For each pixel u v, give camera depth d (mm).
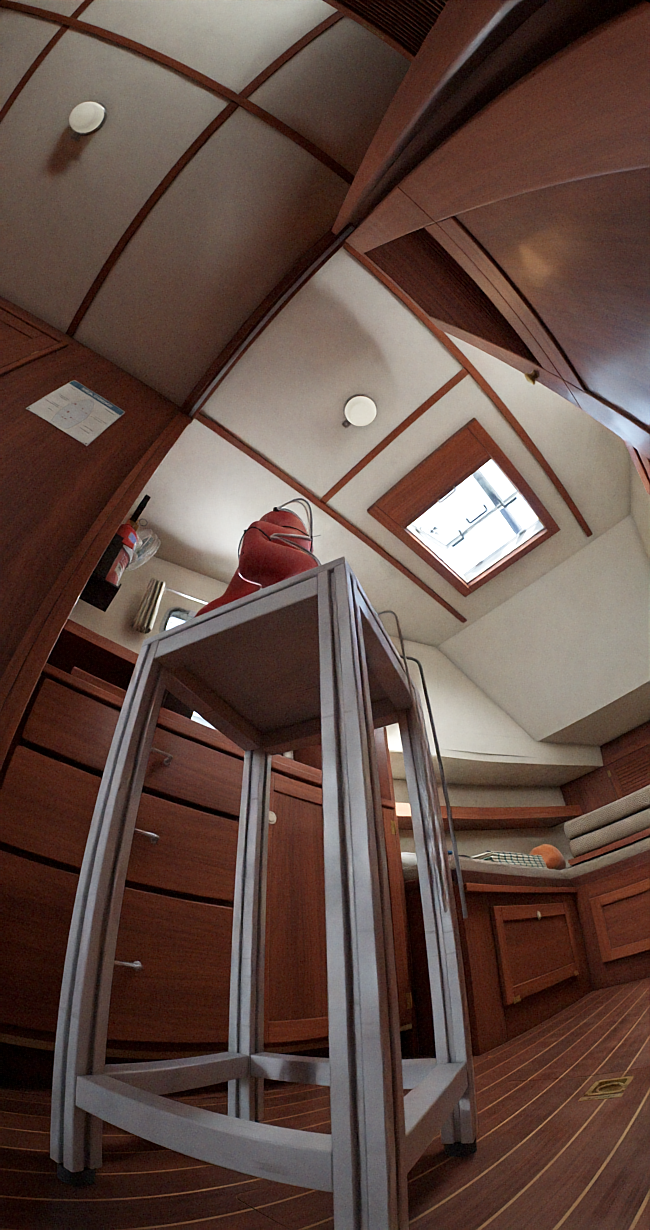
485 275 418
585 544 1958
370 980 238
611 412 437
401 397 1464
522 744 2338
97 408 1096
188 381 1390
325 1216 168
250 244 1038
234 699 766
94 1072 260
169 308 1179
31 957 474
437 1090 266
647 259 154
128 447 1108
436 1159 265
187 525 1866
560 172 138
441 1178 220
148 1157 250
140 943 611
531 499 1750
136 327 1214
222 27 417
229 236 1011
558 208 181
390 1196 124
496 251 334
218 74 562
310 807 1089
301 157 817
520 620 2242
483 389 1419
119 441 1093
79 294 1086
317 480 1728
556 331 398
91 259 1000
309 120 716
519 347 600
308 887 936
